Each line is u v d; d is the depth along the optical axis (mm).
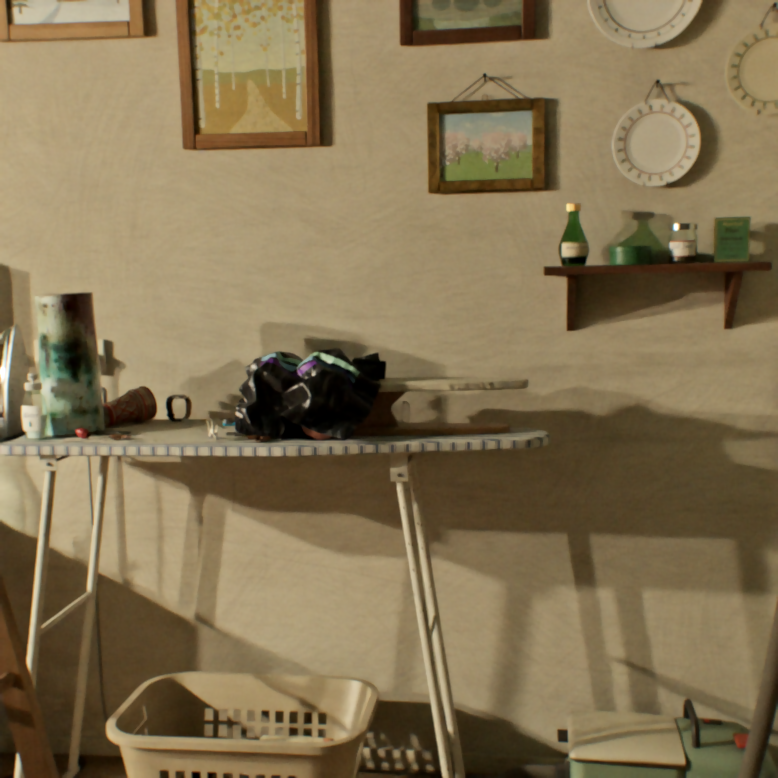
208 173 2625
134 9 2590
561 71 2476
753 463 2508
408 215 2564
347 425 2214
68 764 2708
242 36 2568
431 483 2628
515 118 2494
